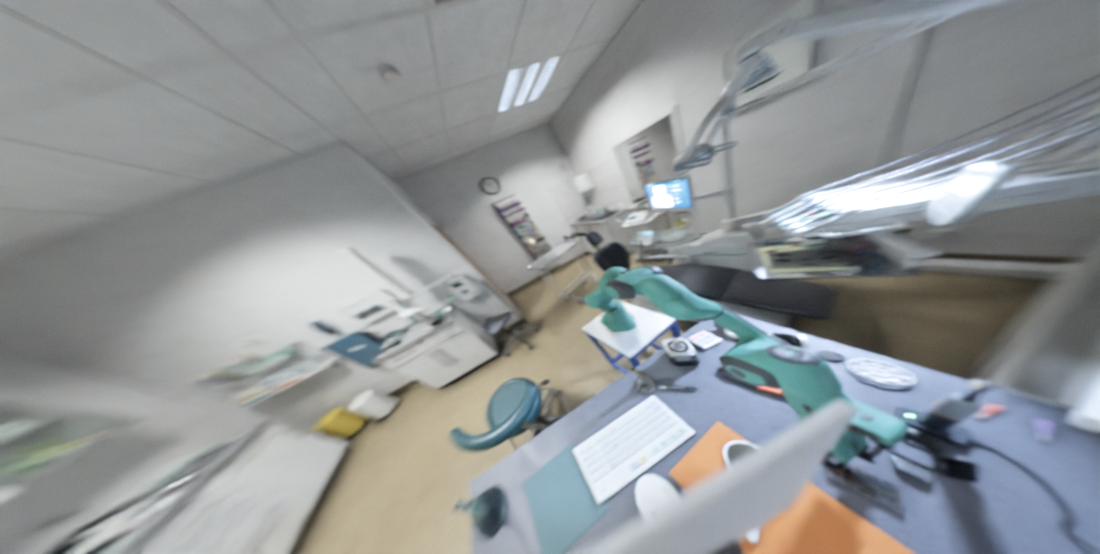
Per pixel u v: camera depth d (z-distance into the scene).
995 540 0.326
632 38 1.648
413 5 0.884
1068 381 0.454
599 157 2.791
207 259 1.477
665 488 0.496
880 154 1.180
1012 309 0.983
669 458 0.561
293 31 0.792
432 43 1.082
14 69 0.603
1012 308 0.986
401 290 1.682
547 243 3.539
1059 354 0.490
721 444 0.541
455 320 1.954
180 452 1.509
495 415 1.080
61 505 1.121
